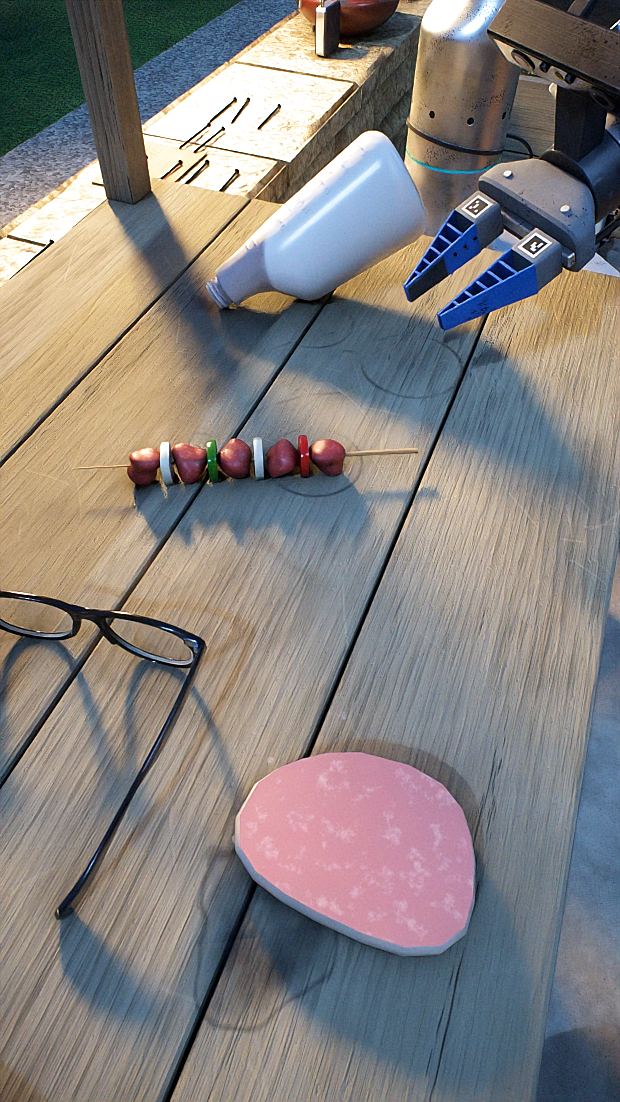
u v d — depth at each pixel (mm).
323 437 541
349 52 1592
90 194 1150
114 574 457
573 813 368
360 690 409
